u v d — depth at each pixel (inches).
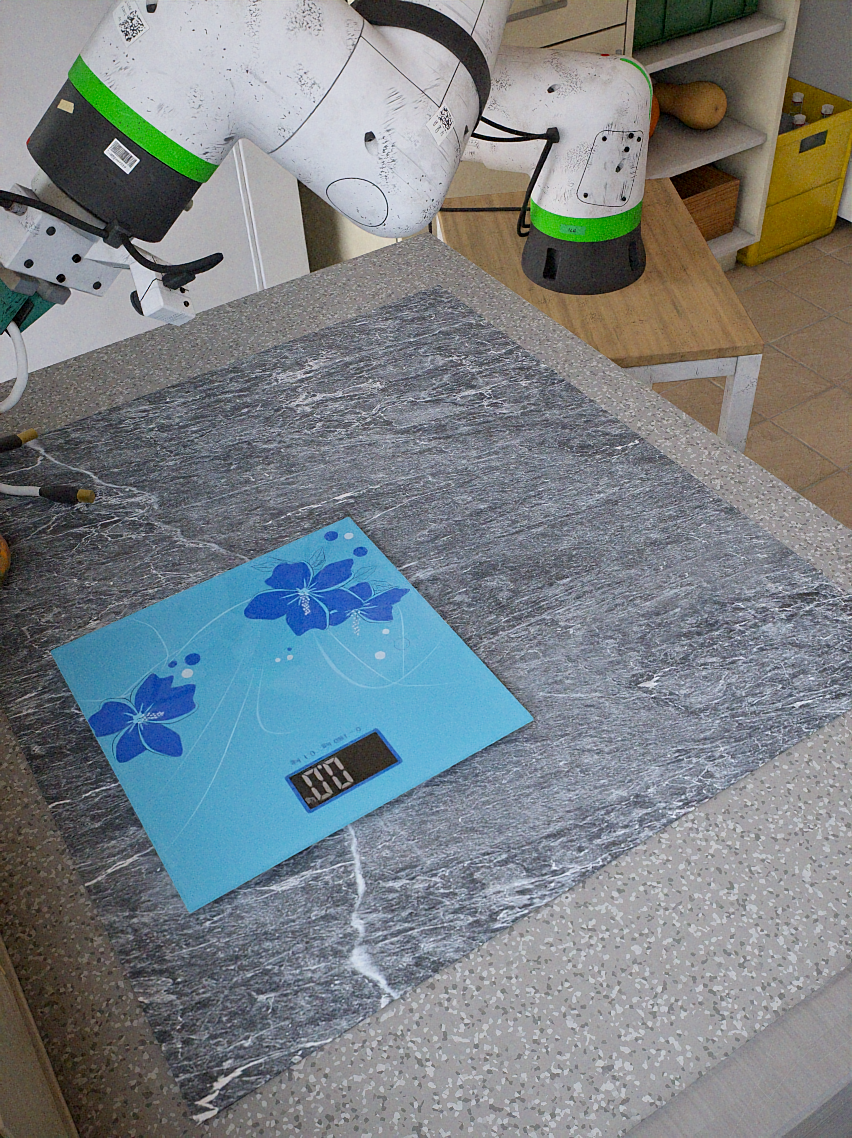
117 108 26.08
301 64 26.24
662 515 31.71
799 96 107.34
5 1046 18.18
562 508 32.14
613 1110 20.34
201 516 32.68
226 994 22.21
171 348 39.35
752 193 102.89
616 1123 20.17
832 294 105.51
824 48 106.12
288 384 37.29
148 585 30.71
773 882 23.43
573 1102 20.47
